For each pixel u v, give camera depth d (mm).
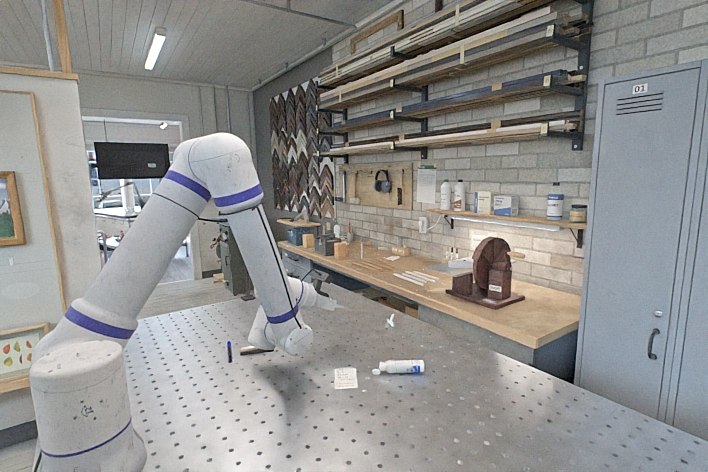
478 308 1727
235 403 1084
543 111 1944
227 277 4799
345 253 2794
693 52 1434
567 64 1821
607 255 1348
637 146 1237
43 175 2021
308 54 3923
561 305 1751
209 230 5426
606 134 1309
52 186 2074
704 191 1110
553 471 821
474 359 1315
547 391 1118
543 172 1979
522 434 938
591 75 1738
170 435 955
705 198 1109
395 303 2975
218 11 2895
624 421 981
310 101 3990
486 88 2003
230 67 4406
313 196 4166
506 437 928
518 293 1931
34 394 727
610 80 1281
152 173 5196
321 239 2899
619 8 1618
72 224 2145
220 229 4794
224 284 4975
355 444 912
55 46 3623
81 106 4436
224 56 3995
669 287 1205
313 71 3934
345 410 1043
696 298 1151
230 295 4685
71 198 2127
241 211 967
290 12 2734
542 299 1836
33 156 1991
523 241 2119
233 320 1702
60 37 2024
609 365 1382
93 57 3957
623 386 1350
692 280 1162
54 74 2009
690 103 1114
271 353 1382
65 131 2074
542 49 1786
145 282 960
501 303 1728
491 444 905
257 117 5467
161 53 3863
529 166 2041
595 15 1697
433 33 2136
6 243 1956
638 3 1560
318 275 1383
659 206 1204
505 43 1772
